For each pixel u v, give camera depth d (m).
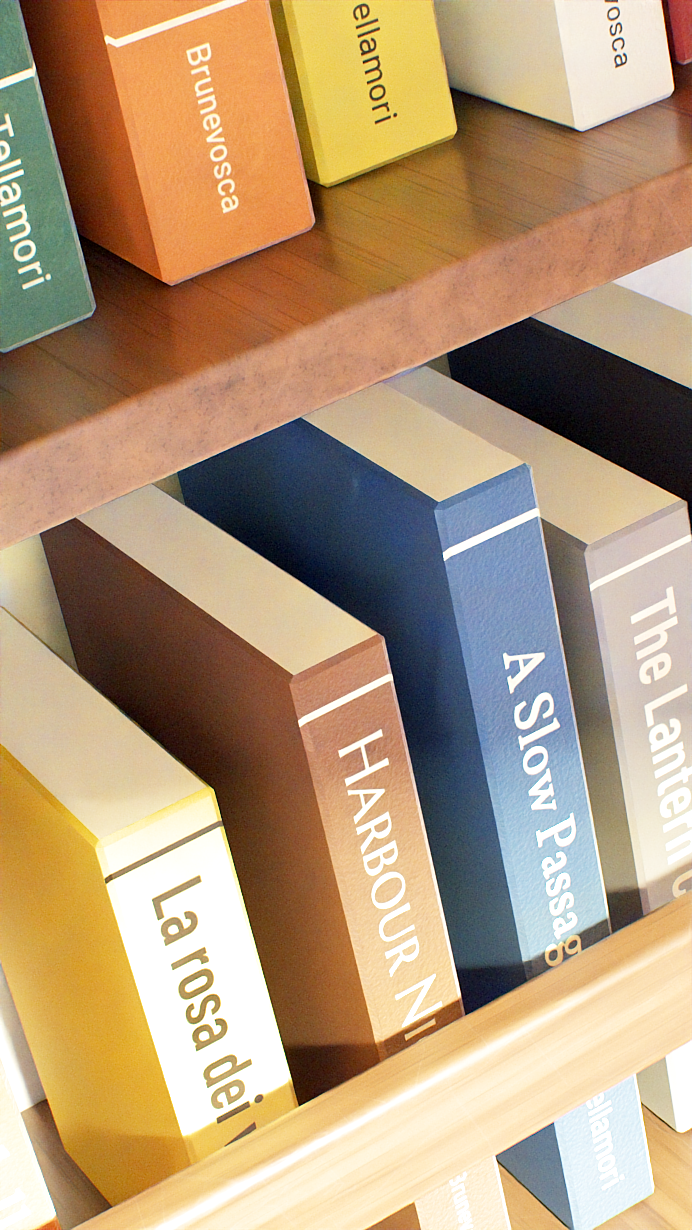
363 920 0.605
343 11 0.533
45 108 0.491
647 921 0.618
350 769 0.587
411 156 0.555
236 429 0.488
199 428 0.483
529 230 0.508
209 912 0.596
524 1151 0.695
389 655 0.633
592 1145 0.674
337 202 0.540
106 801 0.588
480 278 0.504
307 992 0.652
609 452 0.686
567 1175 0.675
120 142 0.505
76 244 0.503
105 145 0.513
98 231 0.538
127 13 0.489
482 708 0.600
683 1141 0.711
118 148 0.508
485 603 0.589
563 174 0.530
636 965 0.607
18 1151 0.575
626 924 0.686
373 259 0.509
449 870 0.657
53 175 0.495
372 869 0.601
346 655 0.576
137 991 0.596
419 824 0.604
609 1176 0.682
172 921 0.592
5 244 0.495
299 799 0.597
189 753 0.653
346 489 0.614
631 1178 0.687
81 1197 0.738
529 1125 0.607
